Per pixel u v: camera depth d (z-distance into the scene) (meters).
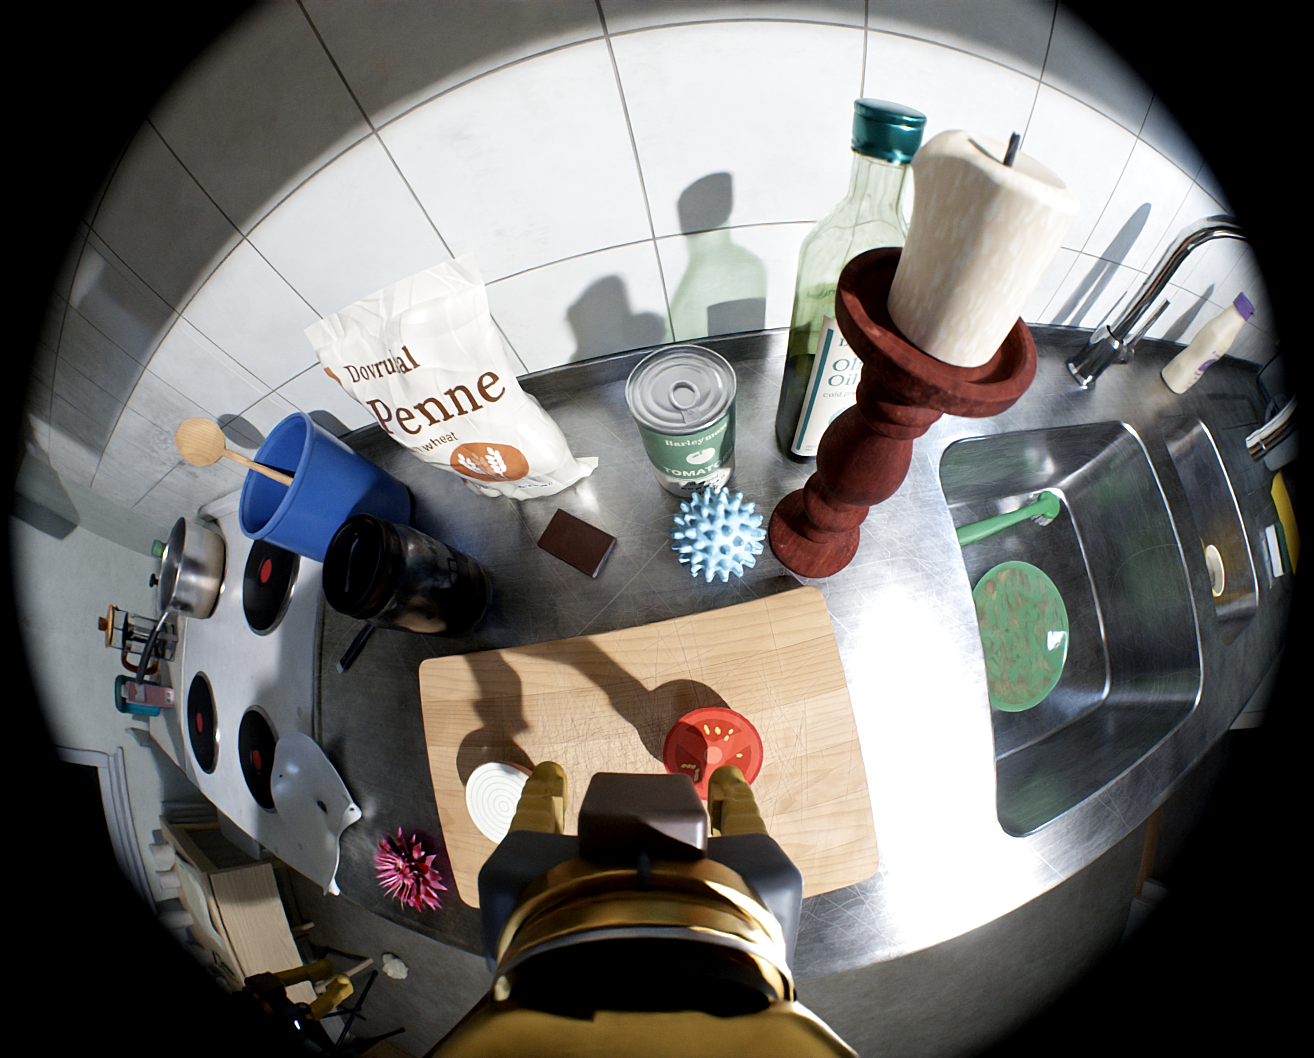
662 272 0.278
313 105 0.094
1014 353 0.088
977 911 0.143
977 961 0.446
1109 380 0.287
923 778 0.212
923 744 0.223
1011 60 0.072
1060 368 0.309
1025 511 0.385
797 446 0.296
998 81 0.092
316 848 0.233
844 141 0.169
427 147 0.153
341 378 0.199
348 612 0.198
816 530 0.265
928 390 0.086
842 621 0.272
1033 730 0.310
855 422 0.155
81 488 0.280
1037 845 0.152
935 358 0.092
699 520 0.259
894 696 0.242
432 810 0.259
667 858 0.067
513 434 0.254
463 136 0.153
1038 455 0.337
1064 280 0.231
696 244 0.255
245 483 0.255
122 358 0.154
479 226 0.217
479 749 0.260
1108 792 0.142
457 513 0.369
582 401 0.391
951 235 0.061
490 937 0.056
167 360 0.198
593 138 0.172
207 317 0.188
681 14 0.100
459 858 0.223
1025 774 0.250
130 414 0.222
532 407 0.254
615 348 0.354
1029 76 0.076
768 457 0.333
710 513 0.257
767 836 0.091
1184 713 0.132
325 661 0.333
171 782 0.551
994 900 0.142
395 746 0.287
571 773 0.245
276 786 0.246
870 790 0.219
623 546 0.326
